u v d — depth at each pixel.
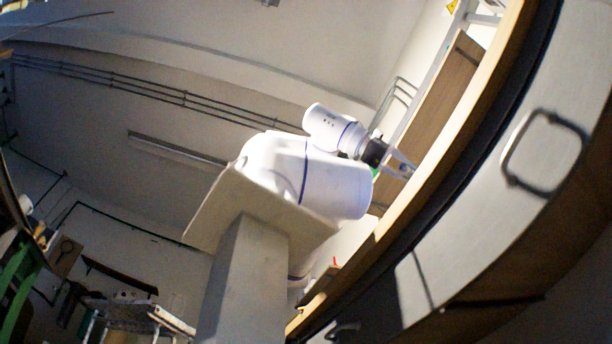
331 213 0.609
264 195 0.407
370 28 1.819
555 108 0.185
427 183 0.377
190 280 2.633
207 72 1.852
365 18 1.771
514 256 0.247
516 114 0.248
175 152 2.378
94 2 1.462
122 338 1.509
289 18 1.782
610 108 0.118
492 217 0.257
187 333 0.929
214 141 2.414
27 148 2.324
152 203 2.893
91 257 2.038
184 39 1.831
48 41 1.422
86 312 1.569
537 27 0.203
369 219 1.719
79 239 2.248
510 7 0.227
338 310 0.552
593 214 0.220
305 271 0.927
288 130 2.361
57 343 1.200
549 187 0.183
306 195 0.576
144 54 1.711
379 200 1.440
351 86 2.117
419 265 0.373
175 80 2.039
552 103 0.189
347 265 0.535
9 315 0.348
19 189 2.069
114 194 2.819
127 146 2.412
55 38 1.430
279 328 0.306
